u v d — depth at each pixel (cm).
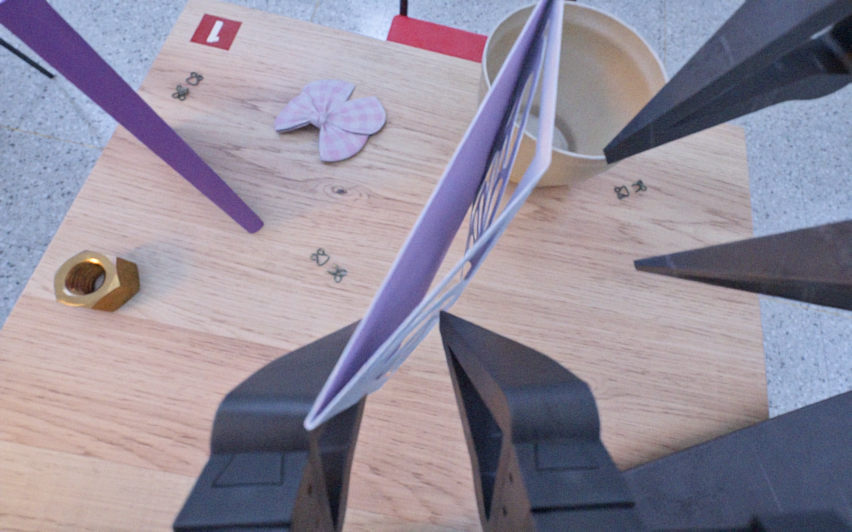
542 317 32.4
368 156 35.5
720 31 9.6
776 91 10.5
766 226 126.4
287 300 30.6
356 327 11.7
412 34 74.8
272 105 36.1
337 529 8.8
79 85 14.6
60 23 12.9
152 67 36.0
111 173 32.4
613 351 32.2
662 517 25.3
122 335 28.6
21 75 115.1
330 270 31.8
